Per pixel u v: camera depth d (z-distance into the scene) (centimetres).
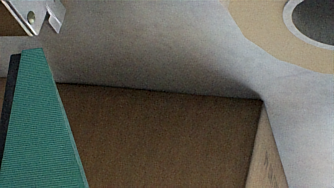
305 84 37.8
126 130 40.4
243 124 39.2
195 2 34.5
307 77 37.3
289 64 36.8
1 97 42.9
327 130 40.8
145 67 39.7
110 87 41.8
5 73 43.3
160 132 39.9
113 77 41.1
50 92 13.4
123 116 40.8
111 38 38.2
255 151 38.7
